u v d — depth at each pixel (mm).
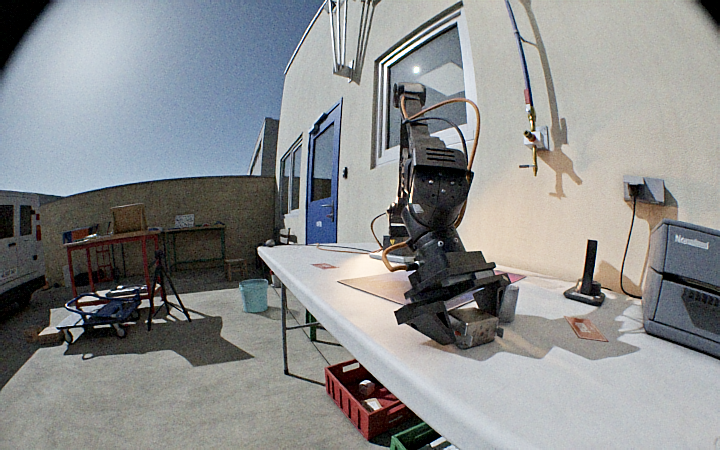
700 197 217
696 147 180
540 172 687
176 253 4037
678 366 129
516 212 800
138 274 3607
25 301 1100
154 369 1115
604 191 505
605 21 231
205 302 2444
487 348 244
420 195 221
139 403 802
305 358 1539
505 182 817
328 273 606
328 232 2358
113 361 1035
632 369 159
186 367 1228
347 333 306
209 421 862
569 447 100
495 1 539
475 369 206
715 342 101
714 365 88
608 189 491
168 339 1515
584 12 273
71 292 2118
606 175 486
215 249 4499
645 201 376
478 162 905
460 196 220
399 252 837
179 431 743
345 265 726
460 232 1046
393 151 1455
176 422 787
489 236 919
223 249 4096
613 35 243
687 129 186
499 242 883
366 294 438
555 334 268
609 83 360
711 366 91
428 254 273
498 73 703
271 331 1894
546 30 446
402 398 215
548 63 513
